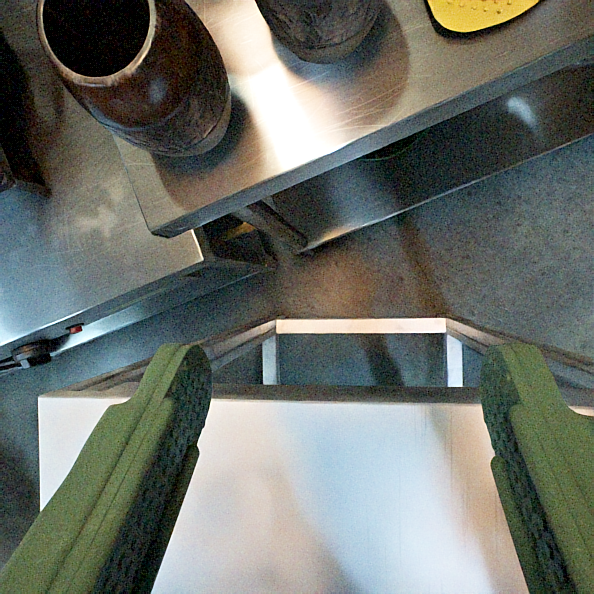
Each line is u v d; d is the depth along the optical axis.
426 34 0.274
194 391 0.117
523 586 0.256
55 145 0.513
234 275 0.961
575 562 0.064
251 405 0.278
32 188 0.486
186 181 0.302
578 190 0.995
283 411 0.275
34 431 1.232
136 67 0.189
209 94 0.230
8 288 0.529
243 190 0.297
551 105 0.815
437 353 1.056
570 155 0.995
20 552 0.072
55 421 0.300
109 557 0.073
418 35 0.275
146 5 0.217
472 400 0.266
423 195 0.855
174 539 0.289
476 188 1.029
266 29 0.290
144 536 0.089
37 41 0.511
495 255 1.027
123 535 0.082
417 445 0.263
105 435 0.090
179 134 0.234
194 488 0.286
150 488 0.092
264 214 0.507
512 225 1.019
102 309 0.549
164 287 0.581
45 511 0.078
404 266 1.060
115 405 0.098
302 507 0.275
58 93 0.510
